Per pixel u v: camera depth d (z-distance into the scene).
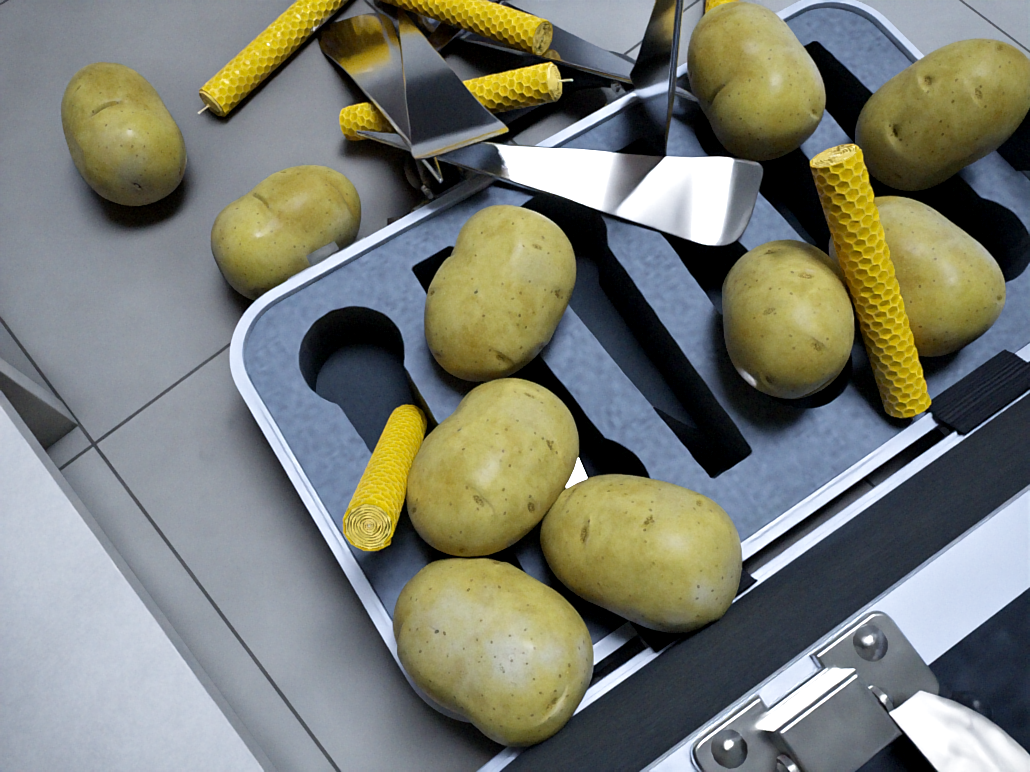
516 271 0.397
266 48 0.553
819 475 0.426
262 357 0.445
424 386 0.440
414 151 0.449
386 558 0.410
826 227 0.506
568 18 0.589
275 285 0.472
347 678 0.441
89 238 0.528
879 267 0.385
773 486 0.424
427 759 0.429
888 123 0.445
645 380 0.491
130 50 0.577
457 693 0.343
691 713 0.205
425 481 0.363
